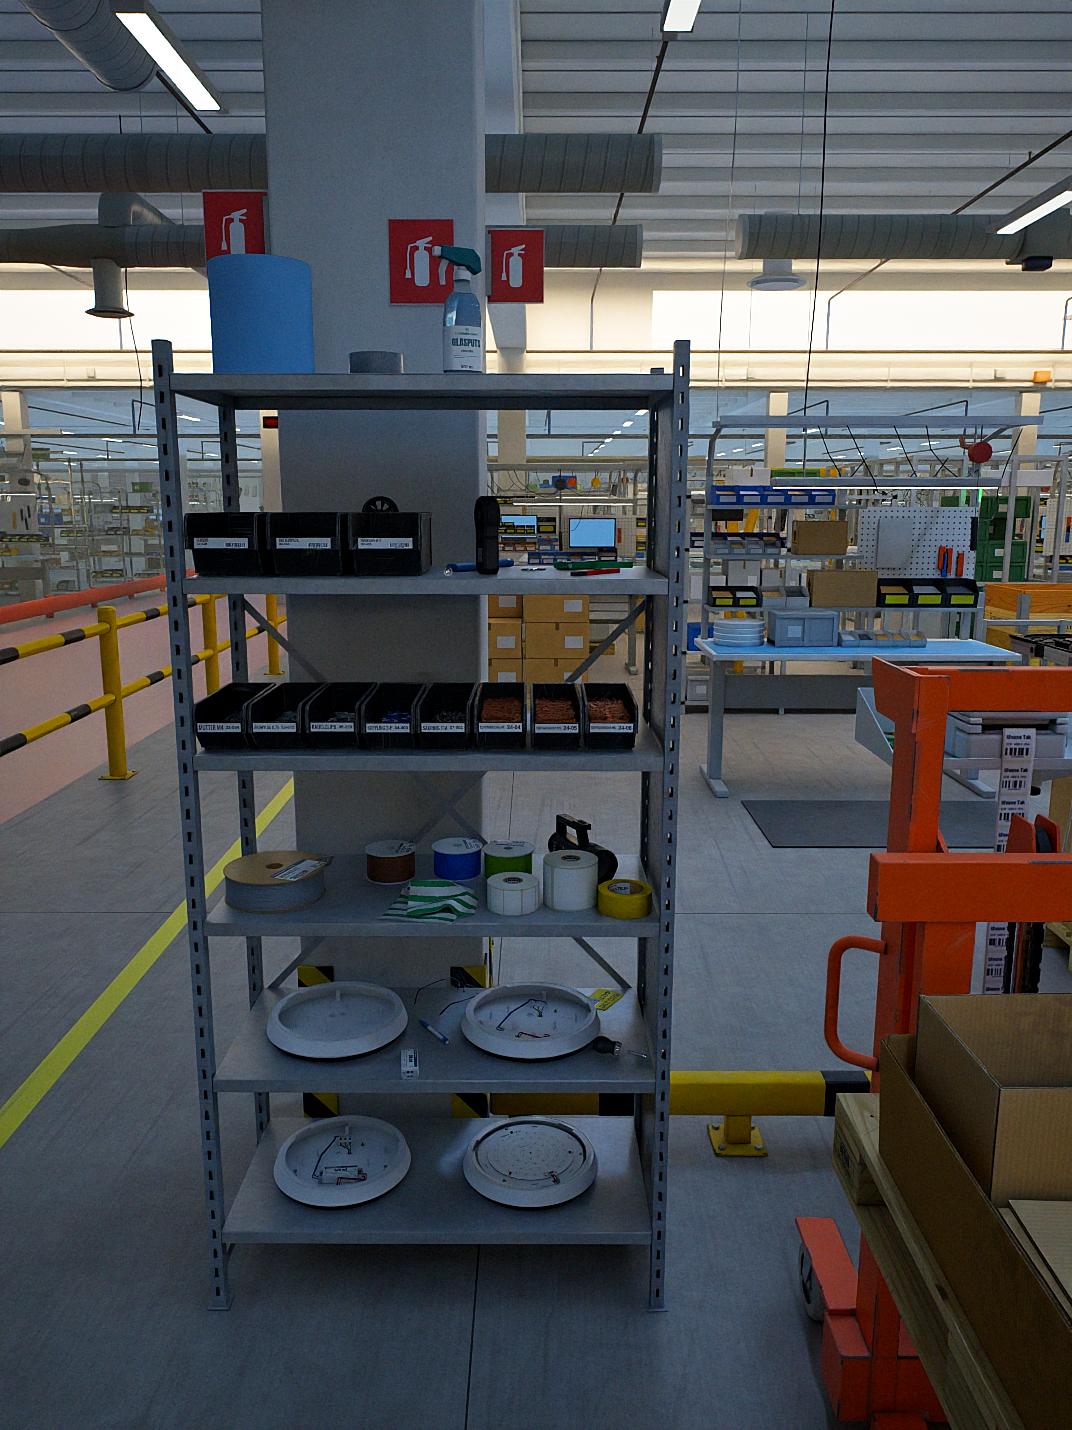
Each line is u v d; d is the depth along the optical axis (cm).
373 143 252.6
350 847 285.8
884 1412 211.5
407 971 292.5
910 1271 162.3
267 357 218.3
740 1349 237.2
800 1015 392.1
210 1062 237.5
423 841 285.4
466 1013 258.3
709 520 714.4
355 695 253.0
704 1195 290.0
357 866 267.2
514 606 993.5
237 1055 248.8
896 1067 160.0
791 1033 378.7
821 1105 308.6
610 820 632.9
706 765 745.3
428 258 257.1
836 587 701.7
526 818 636.8
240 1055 248.8
